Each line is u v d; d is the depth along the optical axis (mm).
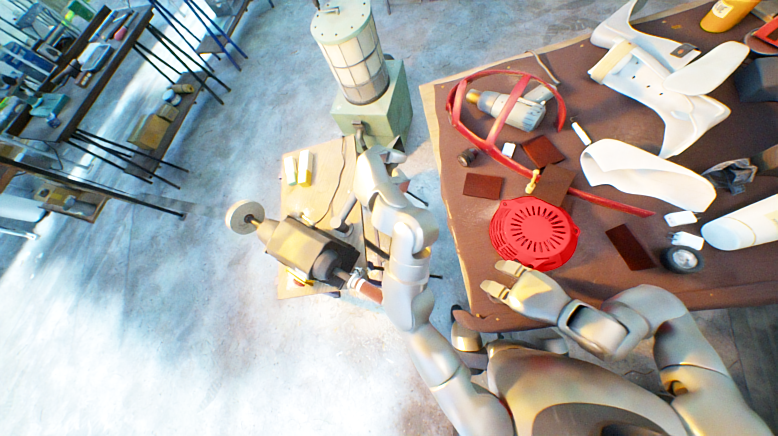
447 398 322
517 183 660
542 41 1811
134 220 2315
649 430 229
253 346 1611
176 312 1853
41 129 1630
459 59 1954
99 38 1885
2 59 3623
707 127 513
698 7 692
